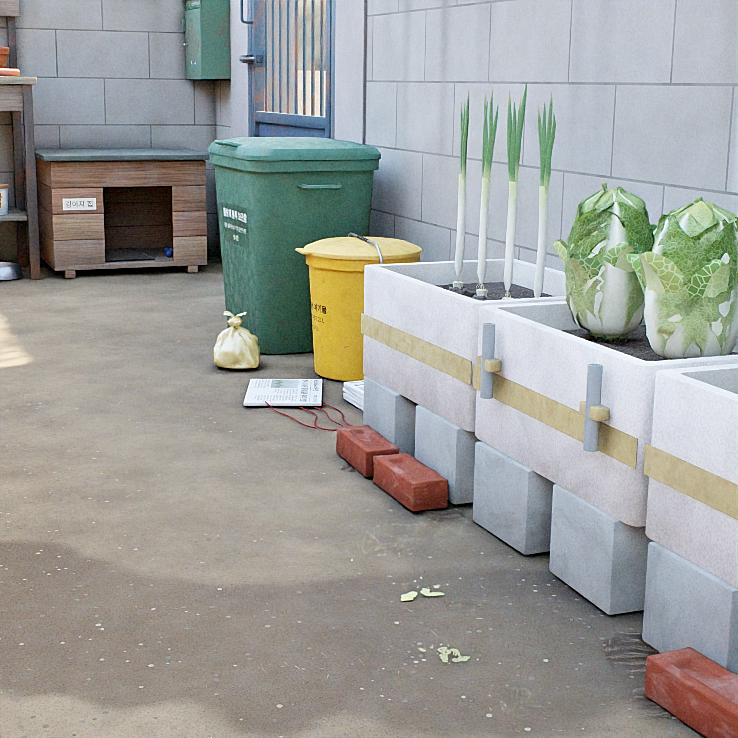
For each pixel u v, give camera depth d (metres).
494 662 1.755
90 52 5.336
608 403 1.870
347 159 3.599
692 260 1.883
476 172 3.280
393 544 2.191
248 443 2.785
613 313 2.112
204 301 4.559
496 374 2.196
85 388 3.262
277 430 2.891
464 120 2.655
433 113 3.497
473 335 2.292
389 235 3.848
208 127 5.589
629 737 1.545
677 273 1.891
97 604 1.921
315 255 3.311
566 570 2.009
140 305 4.485
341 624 1.871
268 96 5.108
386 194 3.848
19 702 1.617
